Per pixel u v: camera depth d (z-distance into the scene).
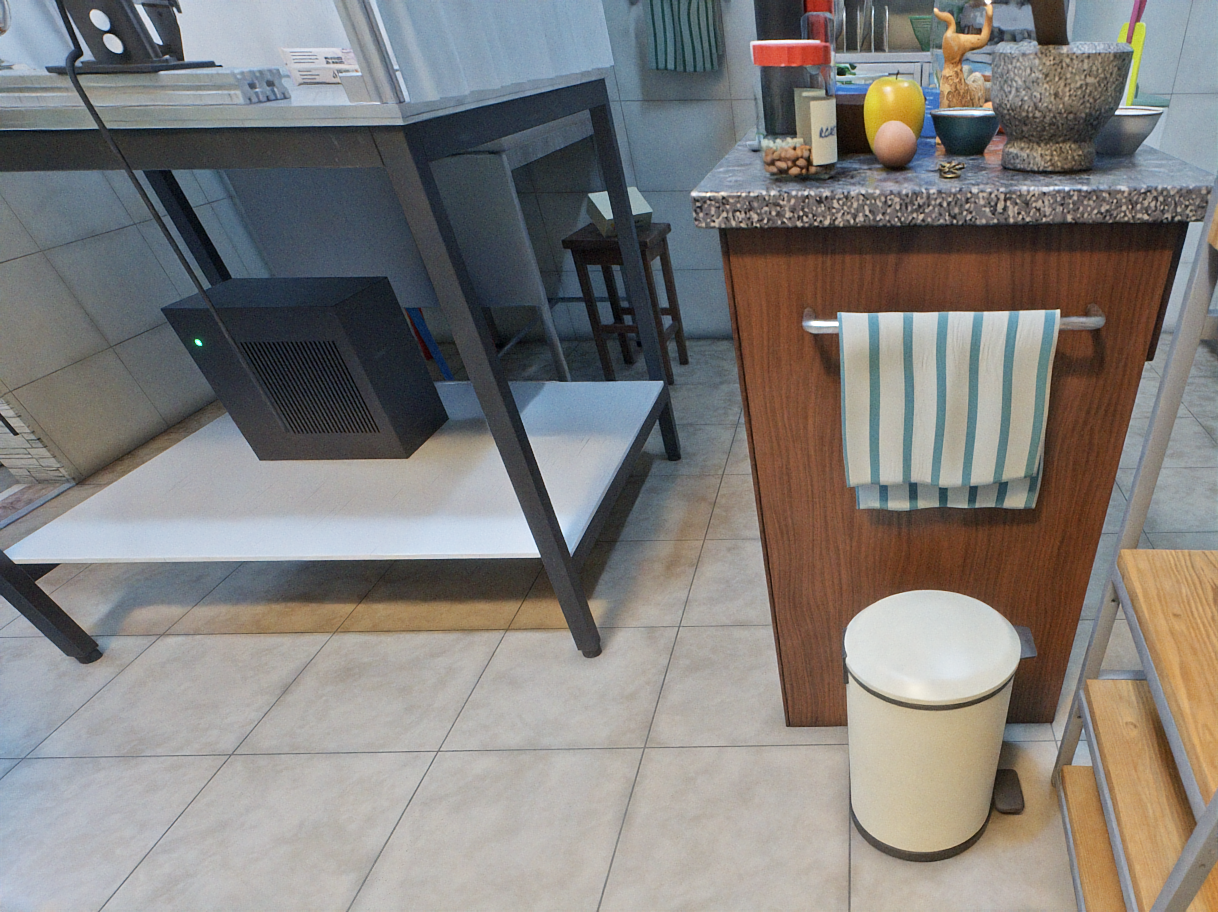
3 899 1.120
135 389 2.314
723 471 2.158
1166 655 0.756
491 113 1.113
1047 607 1.177
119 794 1.271
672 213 2.734
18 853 1.182
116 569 1.798
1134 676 1.074
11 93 0.874
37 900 1.118
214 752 1.342
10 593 1.398
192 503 1.539
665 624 1.614
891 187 0.755
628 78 2.455
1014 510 1.048
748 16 2.350
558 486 1.581
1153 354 0.914
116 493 1.575
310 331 1.484
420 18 0.896
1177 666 0.743
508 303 1.972
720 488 2.080
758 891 1.118
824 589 1.144
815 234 0.798
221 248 2.635
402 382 1.668
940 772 0.994
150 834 1.207
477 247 1.879
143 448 2.311
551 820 1.221
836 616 1.184
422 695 1.451
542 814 1.230
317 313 1.460
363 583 1.743
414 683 1.477
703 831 1.202
